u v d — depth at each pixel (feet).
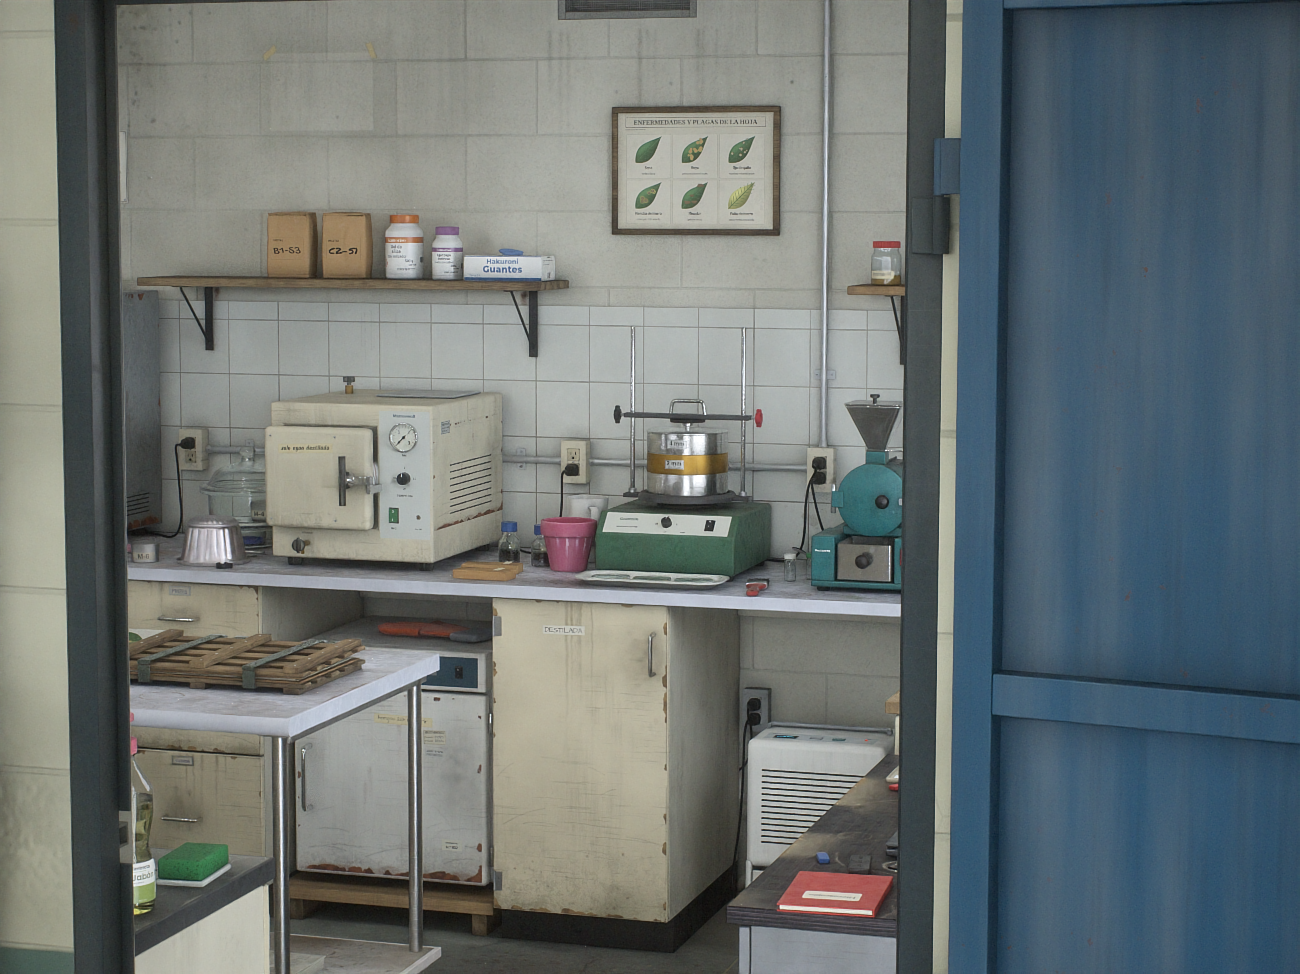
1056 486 8.210
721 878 22.636
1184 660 8.077
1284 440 7.875
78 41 9.262
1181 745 8.106
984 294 8.161
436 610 23.799
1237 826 8.050
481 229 23.306
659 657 20.892
